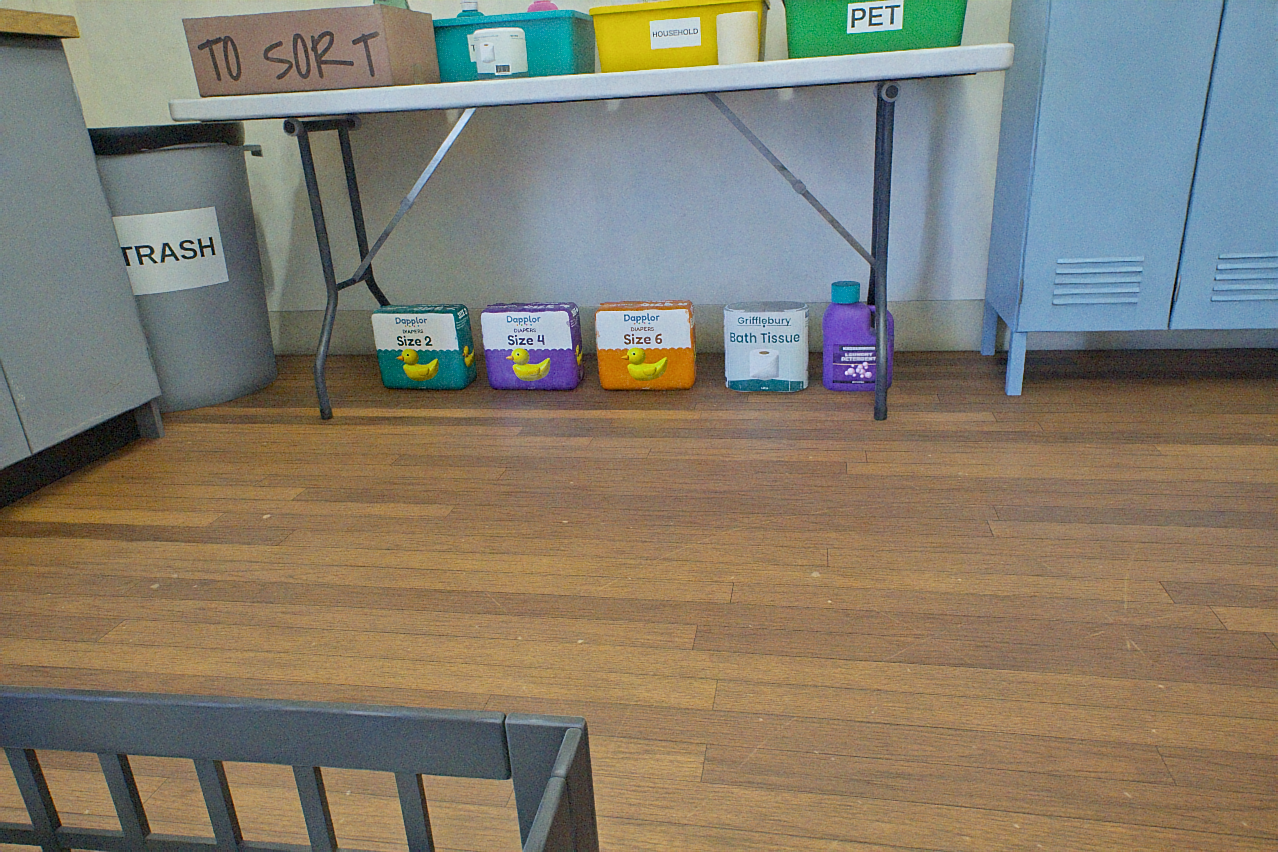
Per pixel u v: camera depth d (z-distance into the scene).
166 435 2.107
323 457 1.910
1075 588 1.255
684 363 2.160
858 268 2.356
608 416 2.050
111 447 2.015
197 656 1.226
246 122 2.522
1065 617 1.190
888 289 2.361
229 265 2.260
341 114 1.855
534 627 1.240
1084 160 1.804
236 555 1.503
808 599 1.266
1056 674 1.079
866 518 1.491
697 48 1.919
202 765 0.324
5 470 1.759
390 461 1.865
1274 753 0.942
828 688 1.077
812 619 1.218
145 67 2.518
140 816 0.342
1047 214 1.852
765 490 1.619
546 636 1.217
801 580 1.316
